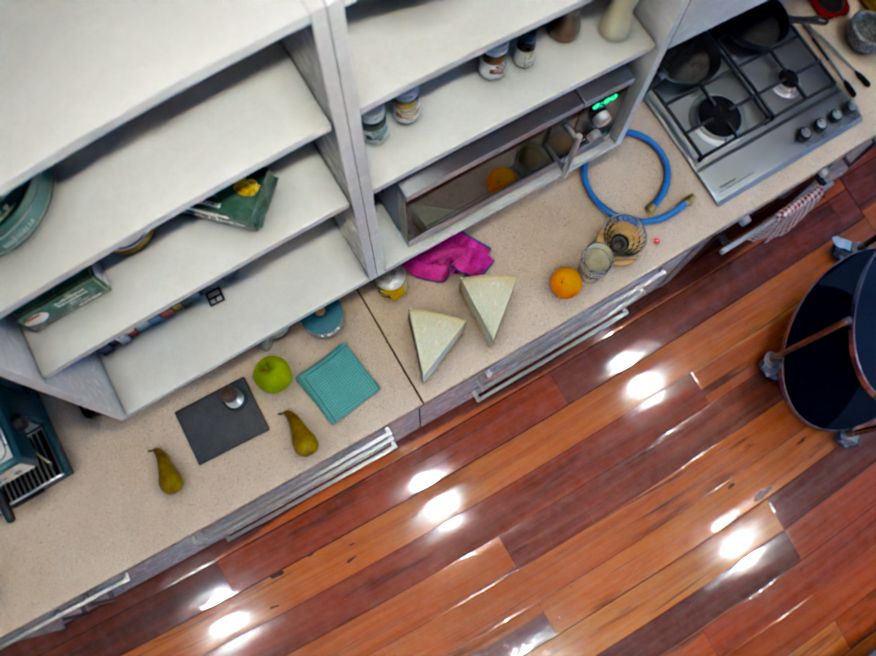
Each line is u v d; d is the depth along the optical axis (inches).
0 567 80.15
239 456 82.77
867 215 125.43
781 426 118.07
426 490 116.68
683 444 117.71
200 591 113.60
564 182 88.99
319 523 115.74
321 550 114.90
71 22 32.09
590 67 55.29
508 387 119.84
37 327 50.90
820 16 89.55
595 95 59.50
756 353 120.57
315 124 42.39
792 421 118.21
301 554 114.78
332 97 39.02
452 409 119.21
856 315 92.33
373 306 86.10
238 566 114.41
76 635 112.03
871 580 112.60
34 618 79.05
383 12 43.87
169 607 113.07
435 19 43.74
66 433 83.34
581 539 114.91
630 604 112.73
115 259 52.52
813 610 111.87
